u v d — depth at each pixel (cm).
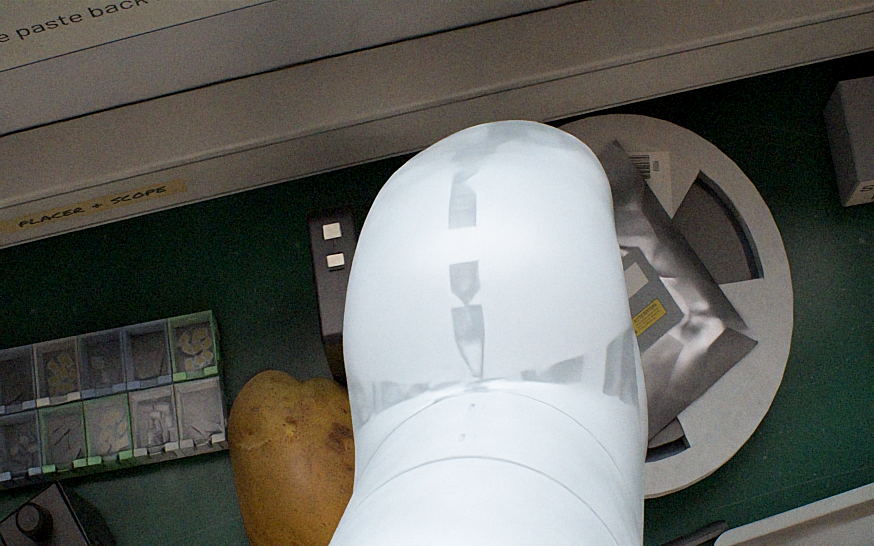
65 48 69.1
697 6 76.2
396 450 37.2
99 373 82.6
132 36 69.6
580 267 40.9
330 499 73.8
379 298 41.1
